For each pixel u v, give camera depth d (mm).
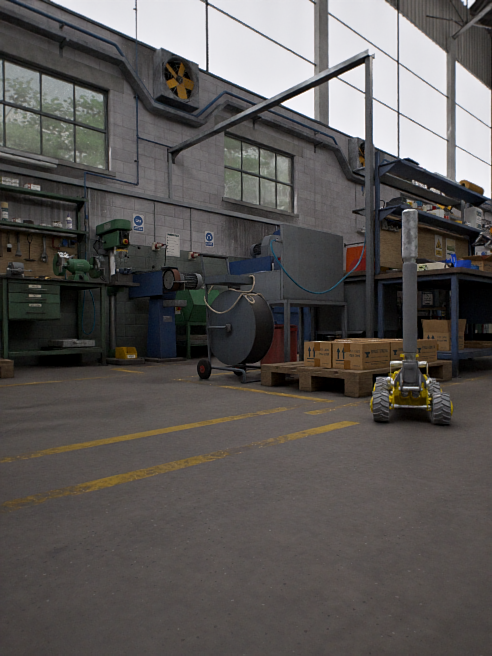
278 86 7932
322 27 8506
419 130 11182
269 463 1432
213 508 1084
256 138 7410
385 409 1982
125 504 1112
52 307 4625
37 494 1182
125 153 5896
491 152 13941
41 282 4568
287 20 8072
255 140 7396
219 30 7068
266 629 652
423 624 660
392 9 10343
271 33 7813
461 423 1986
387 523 996
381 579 777
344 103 9180
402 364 2029
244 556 858
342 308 4254
